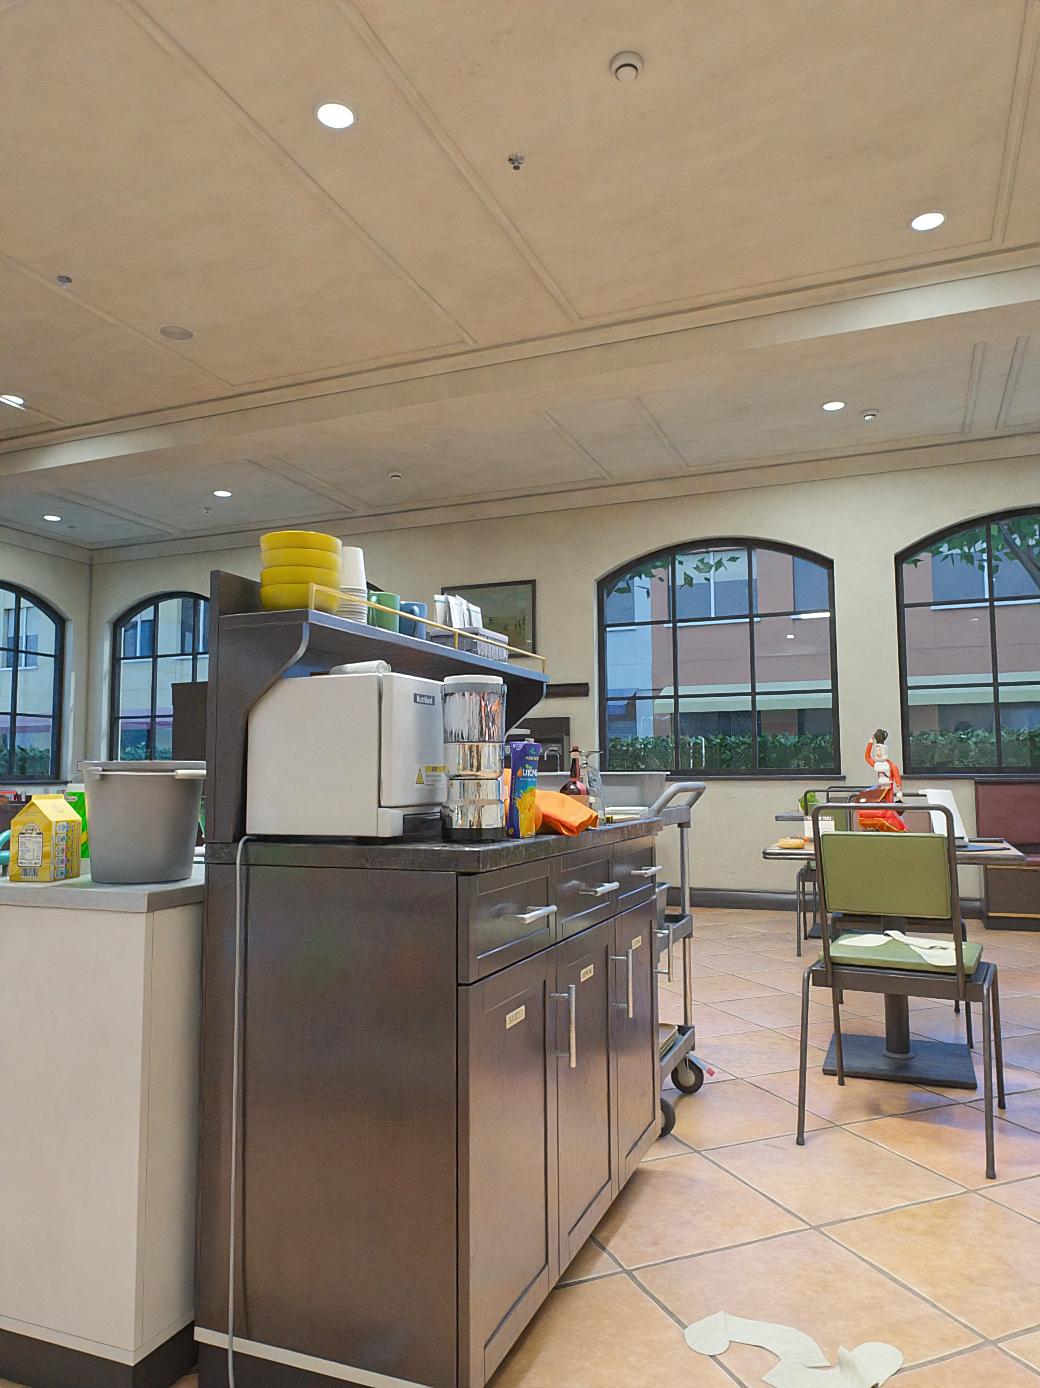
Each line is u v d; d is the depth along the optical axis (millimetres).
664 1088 2929
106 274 4270
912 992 2512
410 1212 1374
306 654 1814
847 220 3894
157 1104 1485
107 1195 1461
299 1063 1462
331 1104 1436
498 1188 1446
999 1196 2164
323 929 1464
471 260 4175
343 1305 1402
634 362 4771
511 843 1489
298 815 1521
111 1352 1436
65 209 3782
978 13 2839
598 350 4848
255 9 2806
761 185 3659
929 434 6349
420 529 8116
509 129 3333
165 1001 1509
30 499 7678
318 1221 1429
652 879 2358
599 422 6094
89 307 4541
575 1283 1809
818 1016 3793
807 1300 1741
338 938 1453
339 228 3926
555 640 7580
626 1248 1938
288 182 3621
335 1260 1413
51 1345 1497
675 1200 2156
